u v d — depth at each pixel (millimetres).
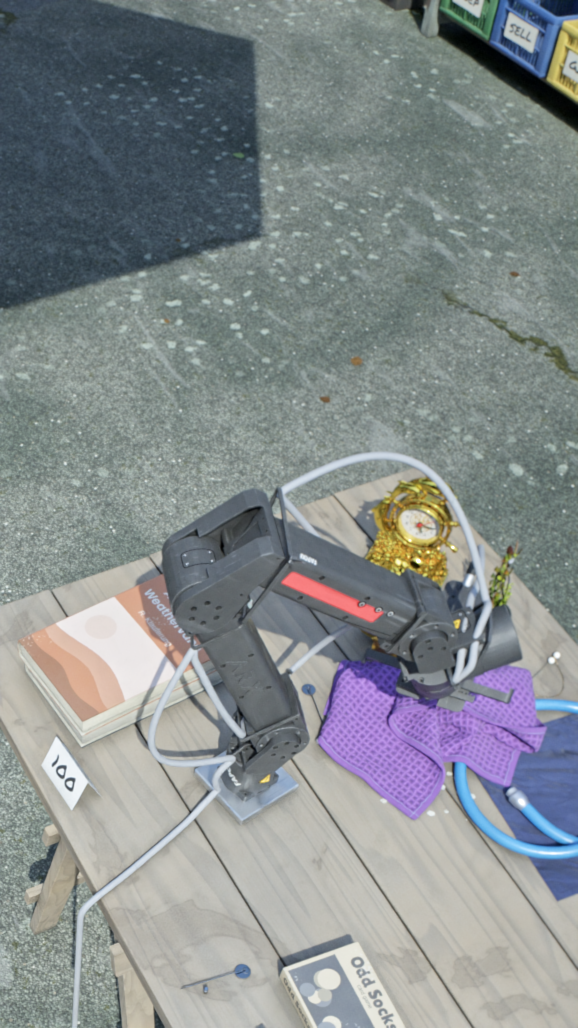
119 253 3138
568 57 3301
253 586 1023
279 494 1030
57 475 2700
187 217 3221
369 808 1358
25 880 2180
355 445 2722
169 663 1386
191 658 1121
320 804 1364
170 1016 1243
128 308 3010
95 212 3246
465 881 1307
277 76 3649
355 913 1293
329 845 1337
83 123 3511
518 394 2805
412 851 1328
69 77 3674
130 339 2944
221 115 3518
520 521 2586
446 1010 1233
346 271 3073
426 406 2787
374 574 1080
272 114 3516
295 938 1282
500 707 1376
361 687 1408
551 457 2689
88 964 2092
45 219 3236
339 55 3726
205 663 1396
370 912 1293
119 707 1374
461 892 1300
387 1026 1195
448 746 1372
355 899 1302
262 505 1018
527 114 3517
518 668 1398
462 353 2886
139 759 1403
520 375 2841
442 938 1274
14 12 3951
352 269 3077
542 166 3348
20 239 3189
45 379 2874
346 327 2948
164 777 1389
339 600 1071
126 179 3333
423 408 2783
